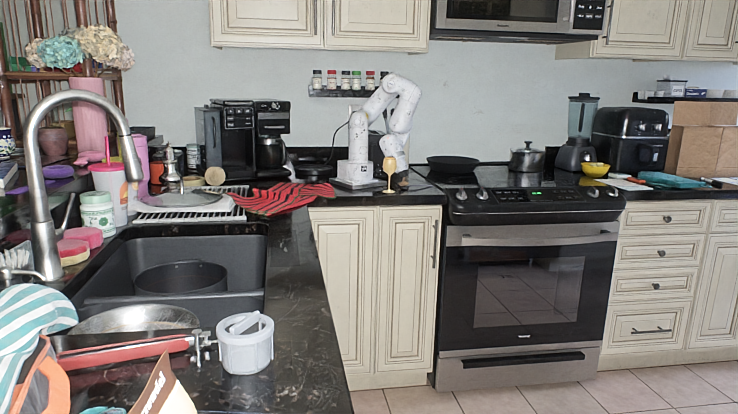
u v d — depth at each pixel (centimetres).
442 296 210.4
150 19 227.0
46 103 104.1
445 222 207.8
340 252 199.9
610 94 272.0
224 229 154.9
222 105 207.1
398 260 205.2
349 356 212.3
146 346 79.4
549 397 225.0
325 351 83.5
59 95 105.5
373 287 205.6
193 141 242.9
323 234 197.2
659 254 221.8
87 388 72.4
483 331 215.4
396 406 216.6
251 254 157.7
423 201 197.8
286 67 241.5
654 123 241.8
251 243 157.0
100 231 132.1
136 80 232.2
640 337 234.7
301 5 205.7
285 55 240.1
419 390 228.1
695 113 250.9
